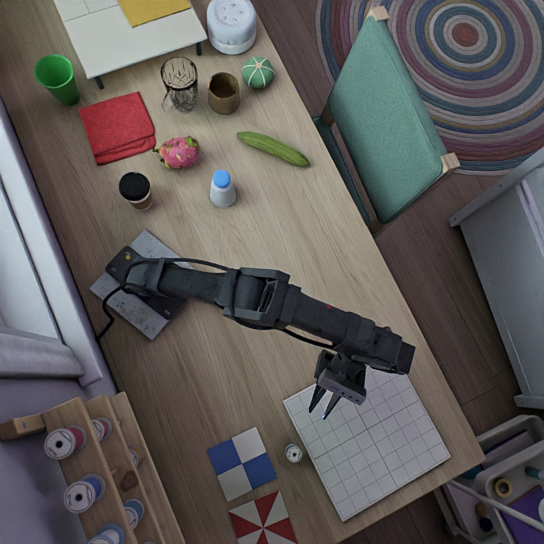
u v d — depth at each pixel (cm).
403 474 104.4
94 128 114.8
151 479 77.4
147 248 109.3
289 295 75.3
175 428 102.9
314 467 103.8
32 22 120.3
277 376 107.2
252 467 102.3
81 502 51.0
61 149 113.9
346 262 114.4
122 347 105.5
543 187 143.6
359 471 103.7
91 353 82.5
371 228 143.9
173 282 88.5
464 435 108.2
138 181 102.9
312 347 109.3
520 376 182.4
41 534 49.5
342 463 103.7
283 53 210.8
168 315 105.5
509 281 174.3
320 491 102.8
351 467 103.7
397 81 108.5
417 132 107.1
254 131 119.5
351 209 117.4
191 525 99.1
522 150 211.2
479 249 188.0
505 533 127.9
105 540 50.4
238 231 113.6
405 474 104.4
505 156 209.3
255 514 100.4
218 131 118.6
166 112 118.4
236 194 115.5
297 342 109.2
